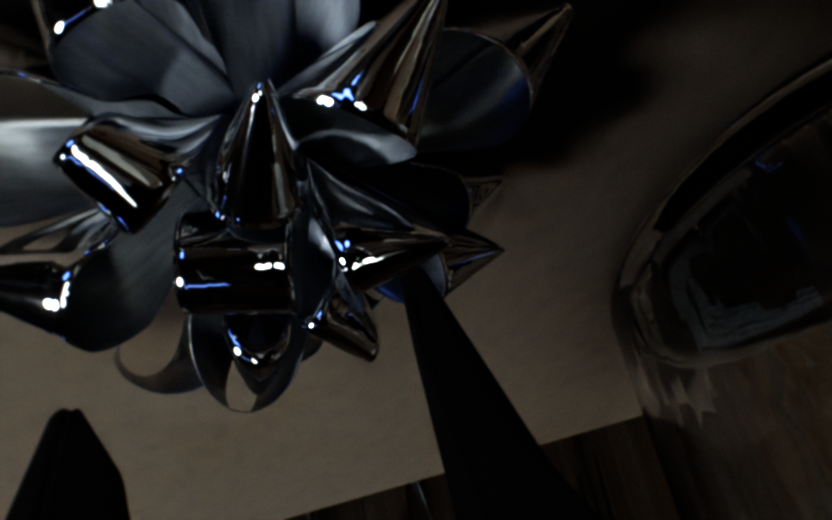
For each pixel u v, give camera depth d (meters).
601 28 0.113
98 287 0.100
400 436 0.228
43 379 0.152
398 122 0.075
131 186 0.079
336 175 0.095
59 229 0.086
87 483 0.064
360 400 0.199
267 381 0.114
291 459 0.221
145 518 0.230
